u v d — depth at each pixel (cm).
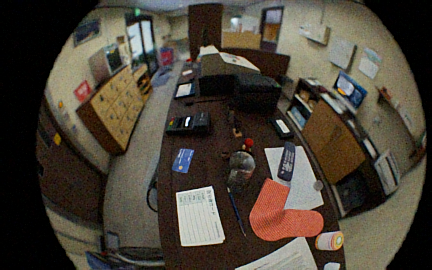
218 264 20.5
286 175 33.8
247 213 29.1
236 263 20.9
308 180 35.0
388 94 33.7
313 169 37.5
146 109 196.8
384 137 56.4
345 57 75.4
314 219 26.7
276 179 35.2
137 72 154.6
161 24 265.9
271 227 26.1
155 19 201.6
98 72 69.9
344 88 94.4
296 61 178.4
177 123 43.4
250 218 27.6
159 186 31.6
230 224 27.3
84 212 50.4
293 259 20.5
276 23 554.7
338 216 97.3
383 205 34.6
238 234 25.7
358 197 74.7
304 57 154.7
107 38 60.3
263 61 194.9
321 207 29.2
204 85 56.0
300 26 119.0
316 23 88.0
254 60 191.4
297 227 25.6
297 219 27.2
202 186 33.0
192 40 139.1
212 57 46.1
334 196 112.5
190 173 35.0
